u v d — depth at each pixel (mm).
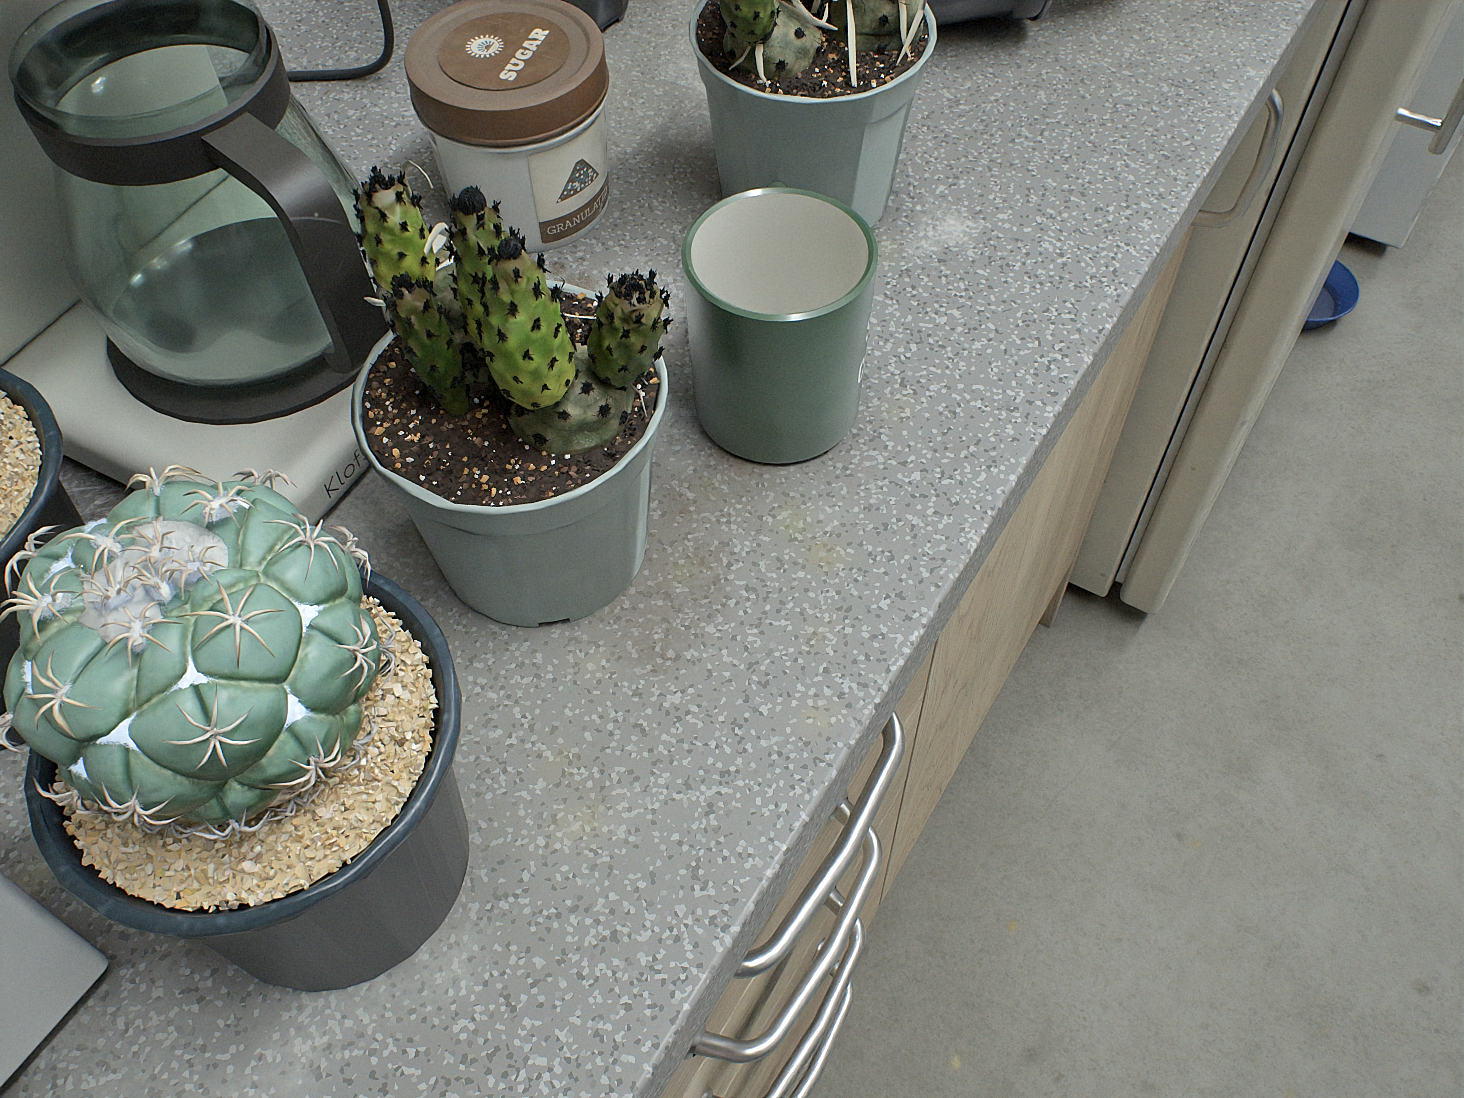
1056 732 1523
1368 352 1872
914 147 725
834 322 522
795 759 505
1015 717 1535
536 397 432
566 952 462
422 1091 436
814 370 540
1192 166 711
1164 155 717
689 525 573
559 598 523
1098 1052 1312
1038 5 748
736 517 575
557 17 645
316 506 556
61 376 576
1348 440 1776
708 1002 472
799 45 595
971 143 726
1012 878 1420
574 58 625
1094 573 1562
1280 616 1612
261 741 331
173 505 346
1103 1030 1325
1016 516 924
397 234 448
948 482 585
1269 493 1725
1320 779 1484
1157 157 716
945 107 745
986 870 1425
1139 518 1482
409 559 564
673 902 472
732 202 555
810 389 549
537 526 469
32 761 389
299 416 560
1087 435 1087
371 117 747
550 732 514
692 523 573
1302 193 1069
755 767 503
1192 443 1329
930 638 562
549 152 628
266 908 361
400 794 387
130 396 568
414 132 739
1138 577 1524
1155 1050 1313
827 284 588
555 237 673
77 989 436
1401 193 1887
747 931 480
